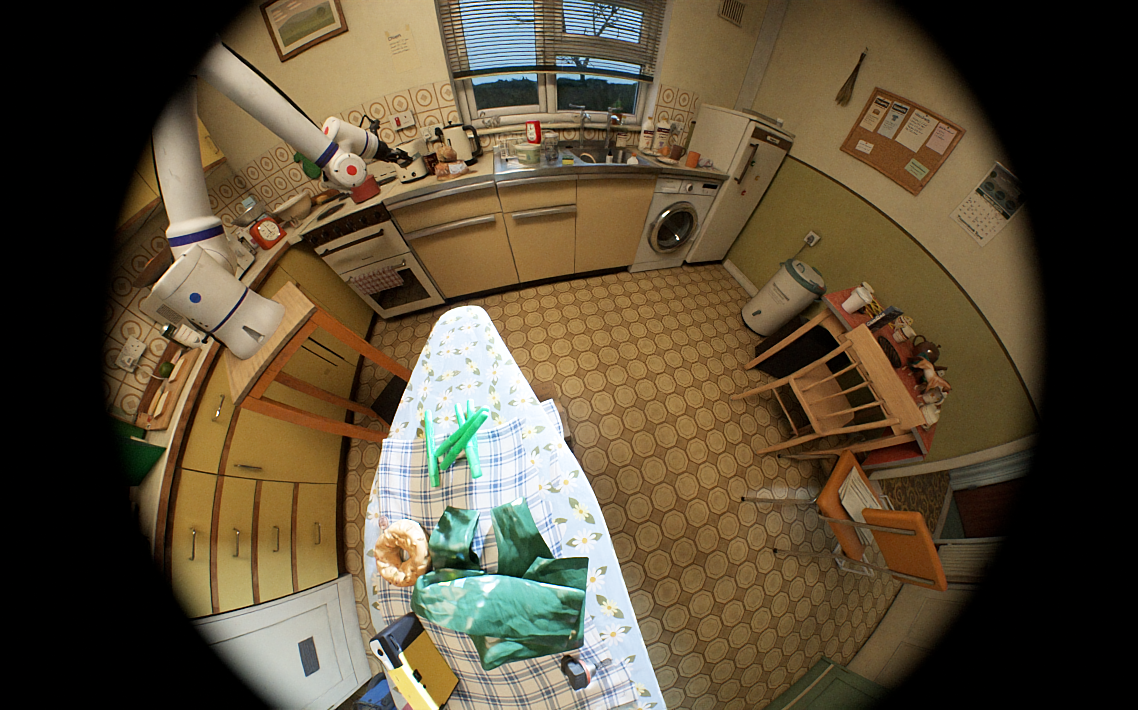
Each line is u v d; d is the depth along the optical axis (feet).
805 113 2.508
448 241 3.574
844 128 1.981
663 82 3.107
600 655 0.459
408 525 0.640
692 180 3.791
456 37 1.885
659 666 1.573
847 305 2.154
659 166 3.374
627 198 3.854
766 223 4.630
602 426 3.667
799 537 2.434
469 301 5.206
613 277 5.845
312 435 2.324
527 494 0.803
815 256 3.660
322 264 3.023
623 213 4.138
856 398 3.204
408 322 4.798
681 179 3.741
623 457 3.386
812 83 1.999
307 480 1.977
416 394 1.015
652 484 3.148
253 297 0.941
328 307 3.146
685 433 3.607
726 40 2.228
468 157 3.043
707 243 5.382
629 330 4.843
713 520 2.792
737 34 2.072
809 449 3.312
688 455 3.394
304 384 1.838
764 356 3.797
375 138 1.519
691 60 2.685
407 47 1.669
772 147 3.080
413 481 0.787
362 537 2.326
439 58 2.016
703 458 3.358
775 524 2.634
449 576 0.535
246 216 1.465
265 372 0.974
